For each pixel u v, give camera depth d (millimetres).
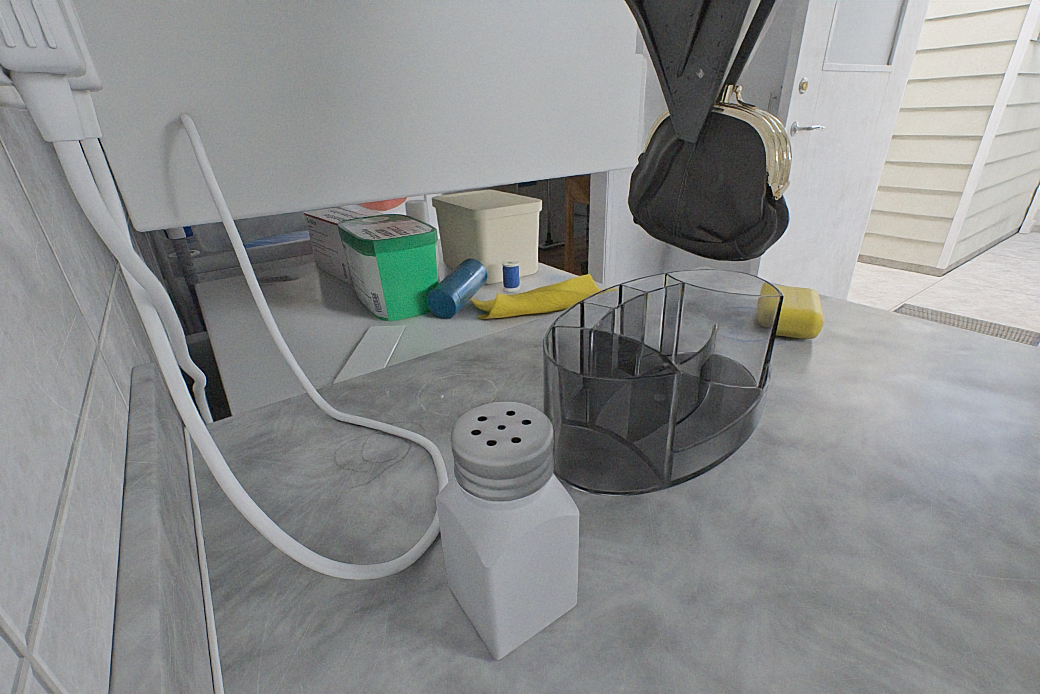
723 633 204
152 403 278
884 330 466
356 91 378
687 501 273
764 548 242
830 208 2113
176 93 316
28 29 119
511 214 757
